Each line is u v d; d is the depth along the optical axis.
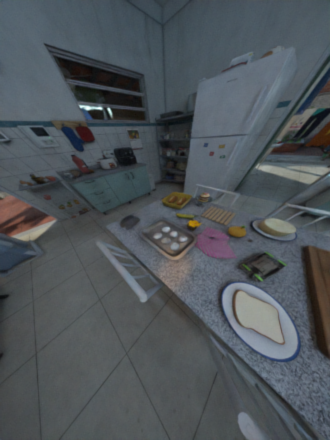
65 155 1.359
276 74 0.734
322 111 3.441
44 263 1.167
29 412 0.514
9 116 0.957
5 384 0.580
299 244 0.467
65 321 0.771
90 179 1.321
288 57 0.678
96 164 1.660
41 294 0.923
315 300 0.306
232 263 0.420
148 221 0.669
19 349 0.678
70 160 1.421
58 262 1.165
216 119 1.094
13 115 0.967
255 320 0.280
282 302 0.317
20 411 0.517
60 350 0.663
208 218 0.636
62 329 0.738
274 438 0.159
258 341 0.256
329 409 0.194
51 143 1.205
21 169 1.182
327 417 0.189
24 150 1.121
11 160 1.102
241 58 1.004
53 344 0.685
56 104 1.088
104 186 1.500
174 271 0.411
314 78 1.004
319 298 0.303
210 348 0.276
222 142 1.200
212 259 0.439
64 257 1.212
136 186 1.915
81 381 0.571
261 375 0.225
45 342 0.695
